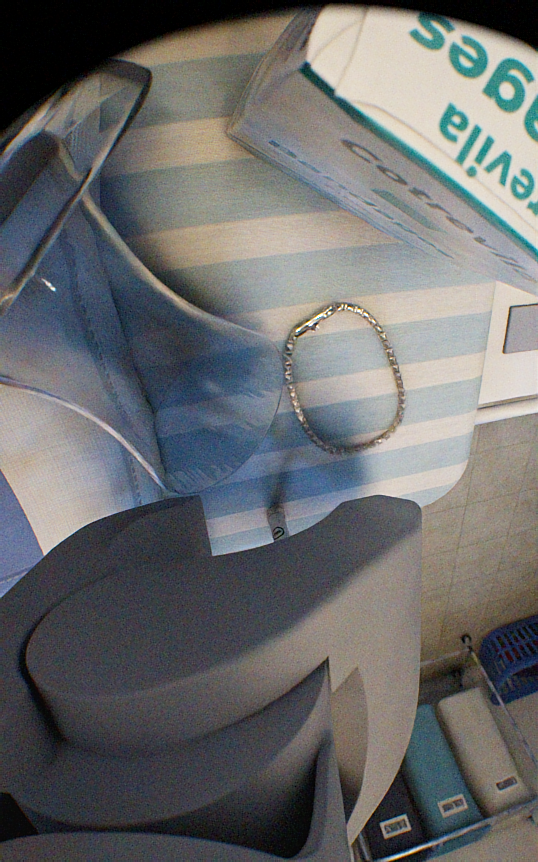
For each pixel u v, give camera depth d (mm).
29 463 161
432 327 176
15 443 155
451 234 82
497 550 1815
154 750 64
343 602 83
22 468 162
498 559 1859
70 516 181
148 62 99
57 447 161
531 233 59
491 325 207
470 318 178
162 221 128
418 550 122
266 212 135
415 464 219
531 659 2032
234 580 87
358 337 170
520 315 205
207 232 133
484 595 2009
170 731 63
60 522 181
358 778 107
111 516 134
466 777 1814
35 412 150
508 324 207
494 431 1400
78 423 158
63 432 158
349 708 105
